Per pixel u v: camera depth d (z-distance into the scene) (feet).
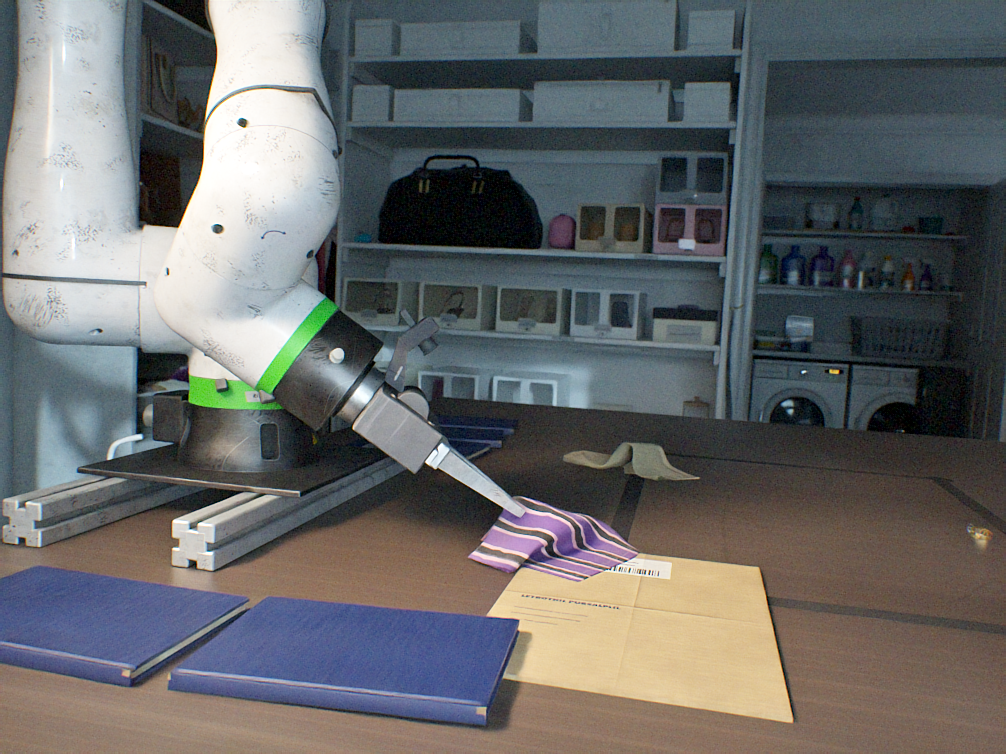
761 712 1.623
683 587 2.333
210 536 2.283
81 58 2.656
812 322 19.387
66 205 2.646
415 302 9.883
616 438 4.997
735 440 5.162
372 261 10.348
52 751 1.384
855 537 3.010
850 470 4.334
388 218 9.591
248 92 2.094
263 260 2.100
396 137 9.989
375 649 1.745
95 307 2.718
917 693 1.768
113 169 2.738
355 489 3.218
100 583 2.063
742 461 4.434
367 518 2.924
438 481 3.573
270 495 2.640
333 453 3.281
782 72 14.187
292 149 2.004
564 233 9.473
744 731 1.569
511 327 9.235
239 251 2.074
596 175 10.231
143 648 1.709
